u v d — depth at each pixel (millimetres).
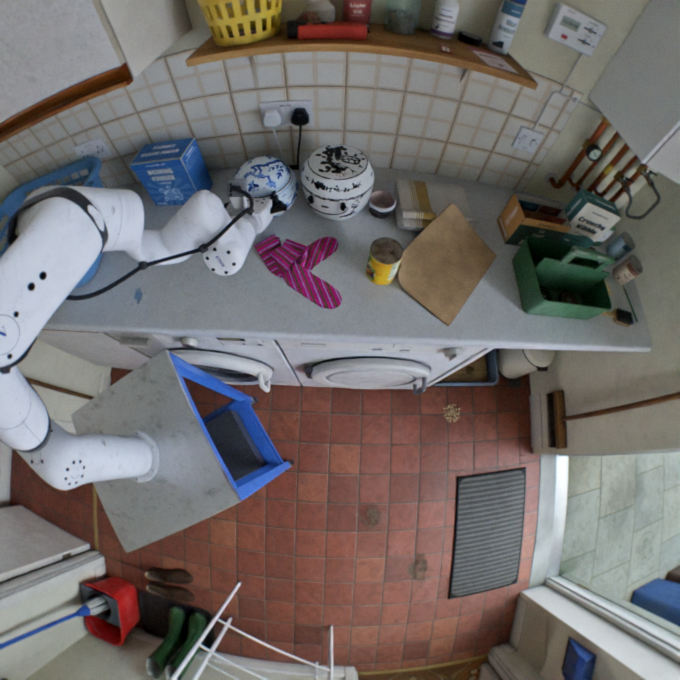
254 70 561
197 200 414
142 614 1070
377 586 1238
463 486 1410
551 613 863
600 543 1219
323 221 822
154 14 291
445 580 1237
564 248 712
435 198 812
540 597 1041
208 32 439
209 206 425
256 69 559
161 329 718
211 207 427
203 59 381
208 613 1139
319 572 1268
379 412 1547
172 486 571
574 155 684
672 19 175
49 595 711
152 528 533
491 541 1297
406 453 1479
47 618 642
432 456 1472
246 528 1338
